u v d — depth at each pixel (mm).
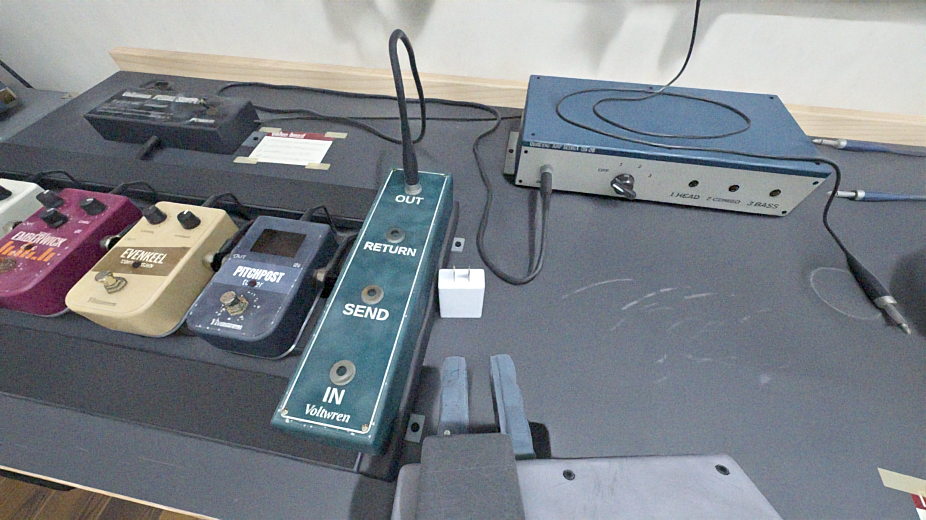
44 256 286
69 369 270
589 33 490
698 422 278
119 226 326
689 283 358
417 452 266
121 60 629
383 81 571
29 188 338
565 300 346
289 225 307
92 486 253
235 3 544
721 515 111
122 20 599
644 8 457
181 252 288
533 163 407
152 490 251
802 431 274
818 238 395
